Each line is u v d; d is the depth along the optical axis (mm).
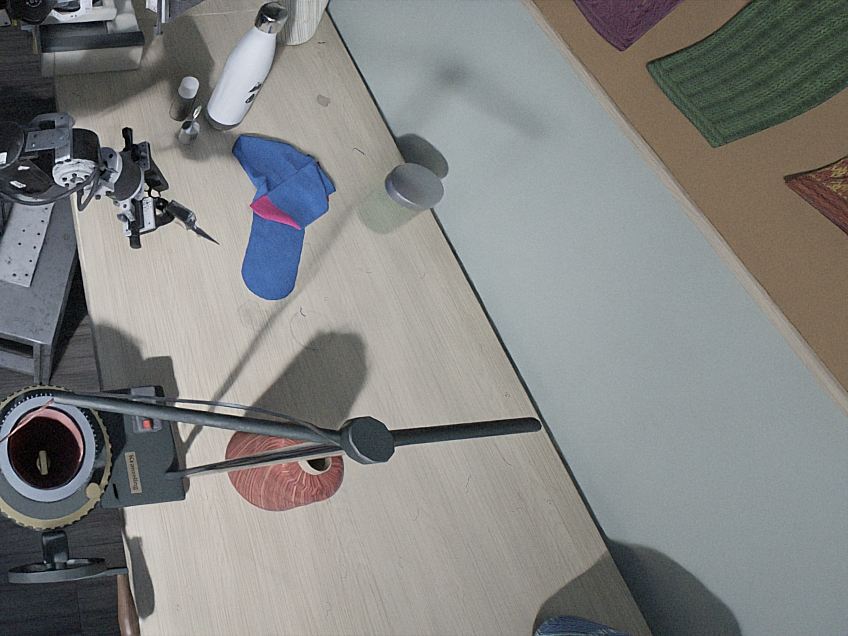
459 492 720
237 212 926
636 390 659
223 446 747
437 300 849
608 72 647
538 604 661
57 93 1056
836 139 474
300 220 910
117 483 708
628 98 629
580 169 700
